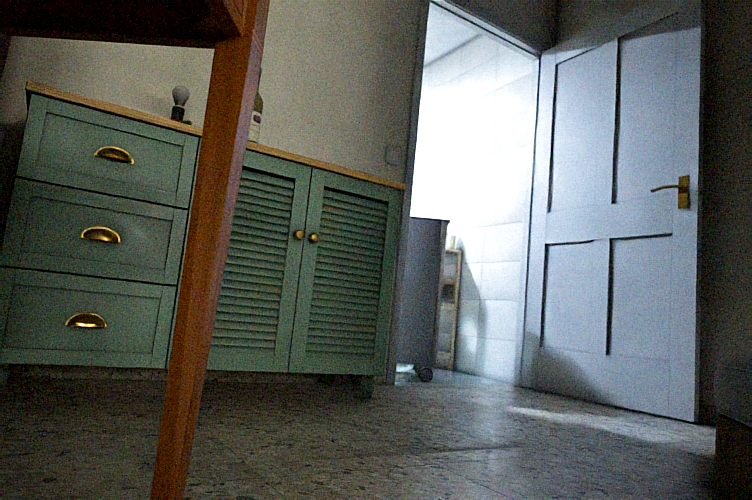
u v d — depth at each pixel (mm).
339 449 1175
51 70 1782
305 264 1800
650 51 2590
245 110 584
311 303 1807
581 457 1338
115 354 1468
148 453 1002
